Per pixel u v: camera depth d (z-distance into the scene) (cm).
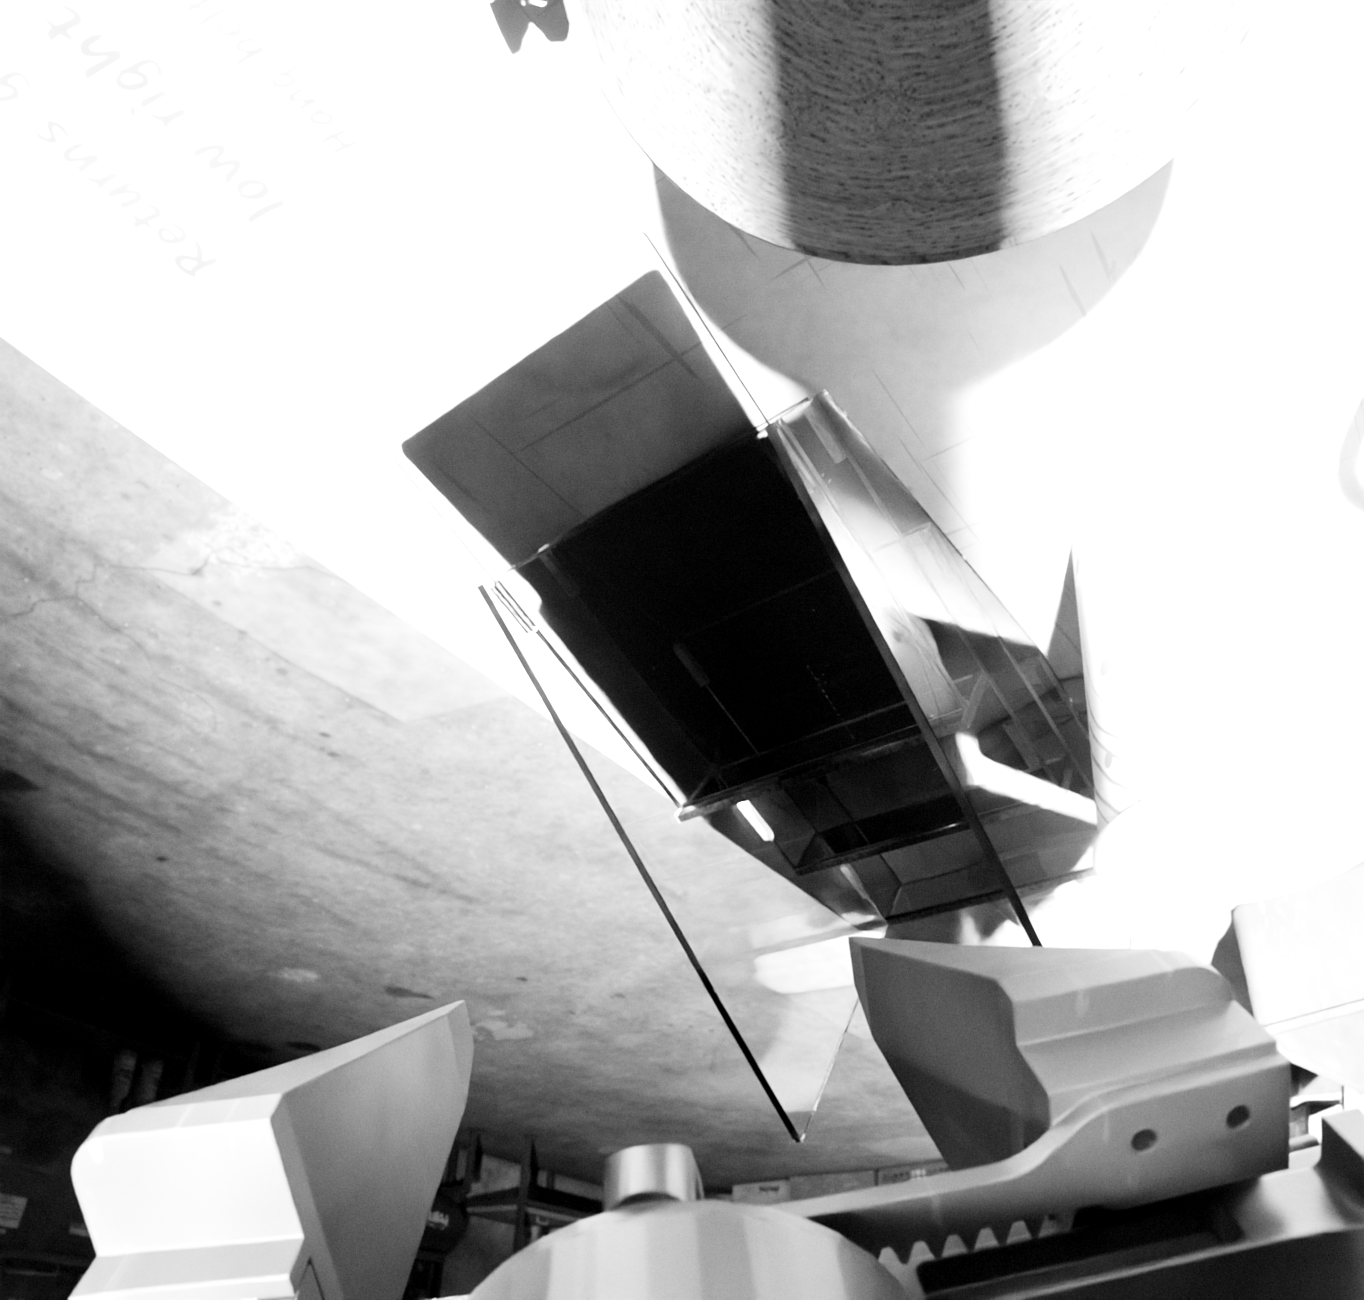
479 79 23.3
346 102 23.8
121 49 22.7
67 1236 349.4
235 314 28.7
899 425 30.9
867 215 20.9
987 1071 14.4
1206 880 30.8
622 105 18.3
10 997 362.8
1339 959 51.3
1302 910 53.8
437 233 26.5
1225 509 30.9
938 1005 15.9
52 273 27.6
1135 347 28.3
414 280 27.6
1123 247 25.9
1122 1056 12.4
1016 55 20.3
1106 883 29.5
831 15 20.7
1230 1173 12.0
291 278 27.7
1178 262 26.2
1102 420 30.5
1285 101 22.5
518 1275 10.4
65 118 24.0
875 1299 10.1
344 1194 14.6
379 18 22.2
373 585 37.9
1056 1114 12.1
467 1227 560.3
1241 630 27.6
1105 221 25.4
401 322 28.7
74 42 22.5
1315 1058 57.6
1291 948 53.4
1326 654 36.0
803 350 28.9
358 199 25.8
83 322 29.0
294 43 22.6
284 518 35.3
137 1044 396.5
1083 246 26.0
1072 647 39.2
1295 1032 56.9
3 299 28.3
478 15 22.2
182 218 26.3
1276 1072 11.8
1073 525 34.0
